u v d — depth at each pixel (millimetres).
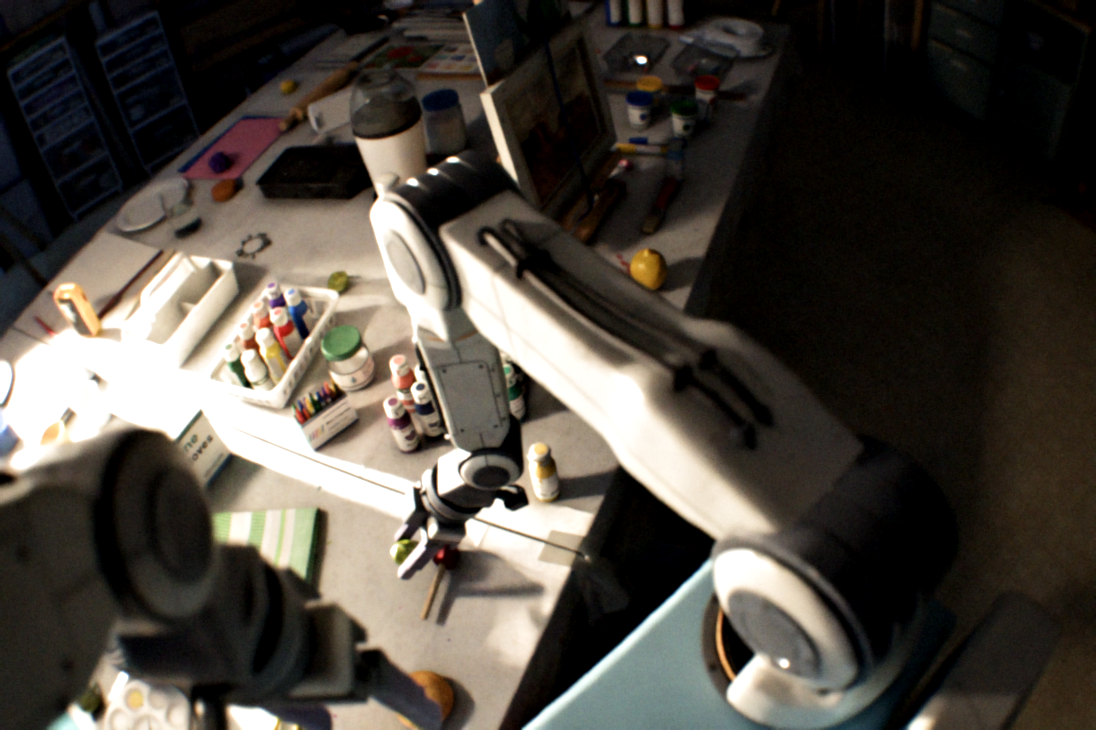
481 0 1011
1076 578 1471
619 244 1351
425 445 1084
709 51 1909
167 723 786
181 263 1363
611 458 1038
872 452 336
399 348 1226
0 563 127
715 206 1405
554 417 1097
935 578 316
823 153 2799
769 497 326
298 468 1076
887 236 2417
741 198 1517
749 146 1561
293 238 1485
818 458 337
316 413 1065
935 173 2670
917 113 3012
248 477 1072
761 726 391
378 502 1023
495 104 1054
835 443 342
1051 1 2155
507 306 433
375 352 1226
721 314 2229
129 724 781
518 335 444
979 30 2505
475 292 459
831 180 2666
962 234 2398
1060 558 1521
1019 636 323
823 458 337
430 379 638
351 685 290
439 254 461
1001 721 294
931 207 2517
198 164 1798
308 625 283
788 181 2676
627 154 1559
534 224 452
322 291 1255
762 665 366
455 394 643
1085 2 2079
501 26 1058
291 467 1078
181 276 1366
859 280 2277
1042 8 2152
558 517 981
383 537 984
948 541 318
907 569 303
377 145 1371
